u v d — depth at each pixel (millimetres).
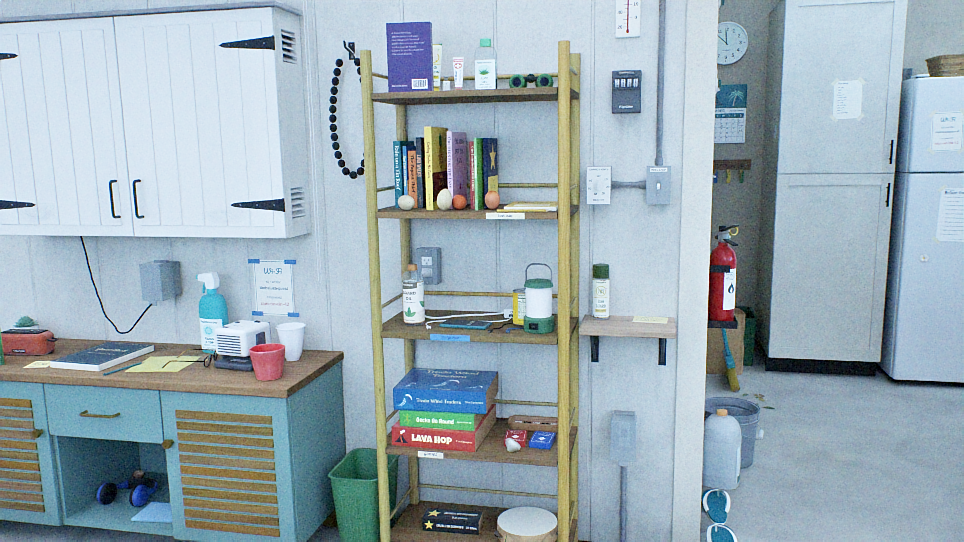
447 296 2536
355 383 2666
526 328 2217
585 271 2420
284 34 2384
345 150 2527
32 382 2454
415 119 2457
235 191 2427
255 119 2370
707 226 2301
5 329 2958
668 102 2278
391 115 2472
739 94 4699
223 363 2450
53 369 2480
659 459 2473
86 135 2511
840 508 2780
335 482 2421
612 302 2418
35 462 2506
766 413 3762
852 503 2816
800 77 4081
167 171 2468
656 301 2387
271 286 2668
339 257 2598
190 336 2781
